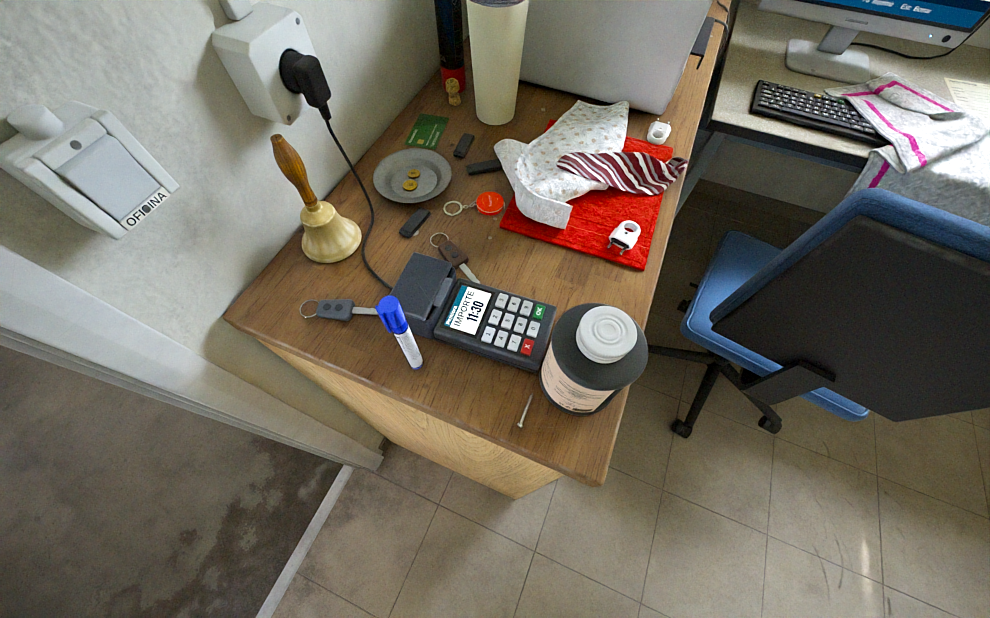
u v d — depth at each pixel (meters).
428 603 1.076
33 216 0.287
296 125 0.478
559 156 0.568
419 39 0.650
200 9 0.339
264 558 1.123
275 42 0.369
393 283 0.488
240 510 1.182
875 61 1.070
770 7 1.015
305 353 0.442
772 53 1.085
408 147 0.613
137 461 1.248
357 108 0.569
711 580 1.107
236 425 0.635
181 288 0.415
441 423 0.490
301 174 0.413
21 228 0.283
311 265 0.501
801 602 1.084
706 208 1.803
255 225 0.475
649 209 0.547
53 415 1.316
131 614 1.058
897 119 0.908
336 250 0.497
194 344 0.455
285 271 0.496
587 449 0.393
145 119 0.330
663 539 1.155
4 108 0.255
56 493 1.201
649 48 0.569
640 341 0.340
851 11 0.964
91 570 1.106
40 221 0.291
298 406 0.707
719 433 1.307
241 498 1.198
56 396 1.348
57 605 1.066
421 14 0.631
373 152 0.606
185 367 0.440
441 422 0.483
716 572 1.117
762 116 0.948
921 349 0.599
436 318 0.423
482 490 1.215
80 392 1.355
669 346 1.461
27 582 1.091
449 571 1.112
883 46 1.108
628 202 0.553
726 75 1.031
